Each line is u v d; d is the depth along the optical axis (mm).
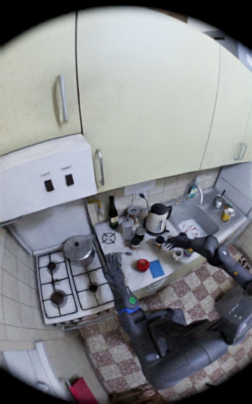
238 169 1141
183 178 1204
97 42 189
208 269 1653
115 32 174
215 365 647
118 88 310
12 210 288
